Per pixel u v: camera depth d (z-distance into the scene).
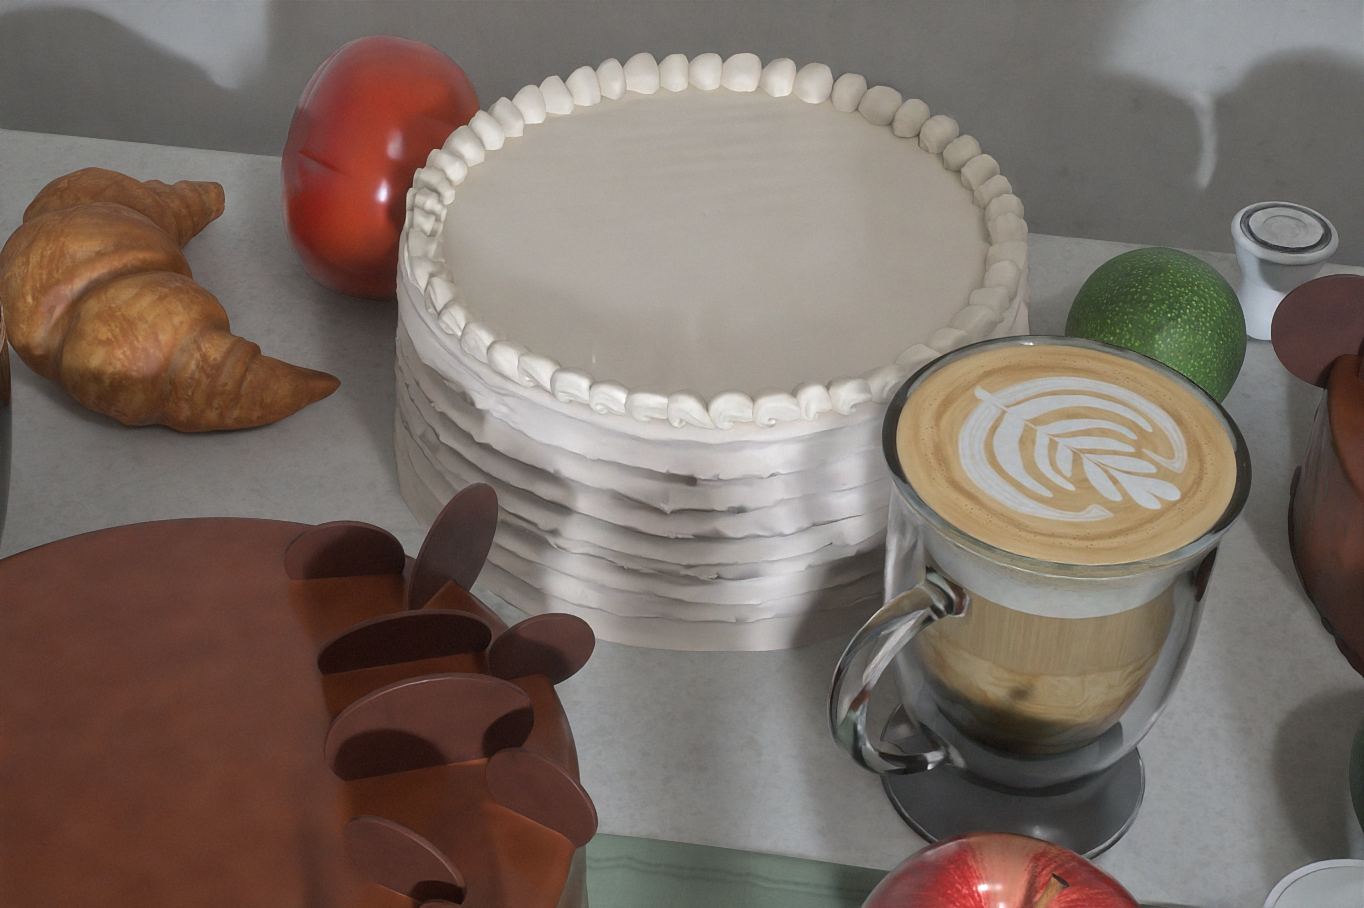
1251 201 0.864
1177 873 0.576
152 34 0.893
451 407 0.633
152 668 0.552
